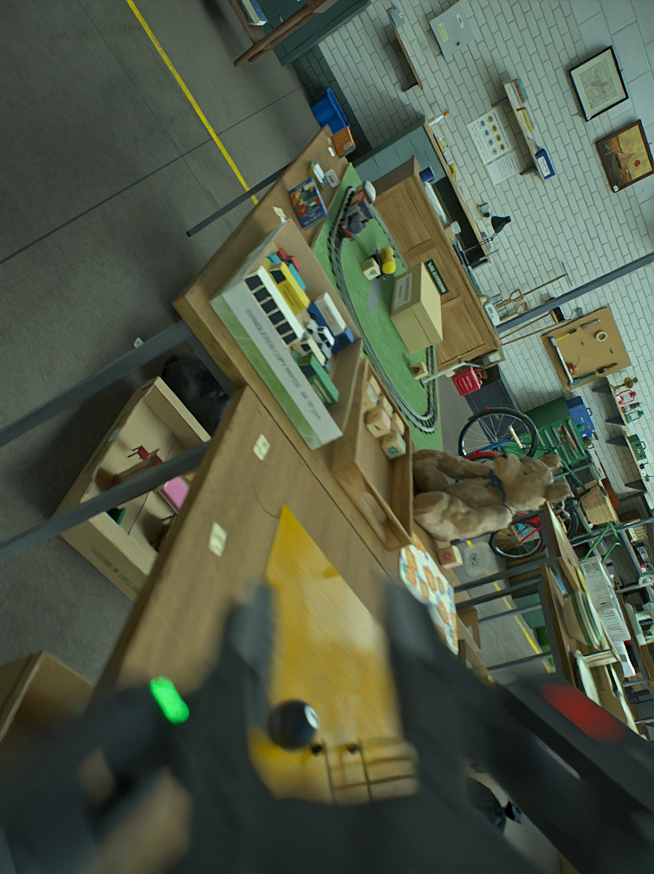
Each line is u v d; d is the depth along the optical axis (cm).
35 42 218.8
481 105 608.6
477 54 585.4
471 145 629.2
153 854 9.0
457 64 591.9
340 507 108.2
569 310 711.1
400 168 485.9
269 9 540.5
